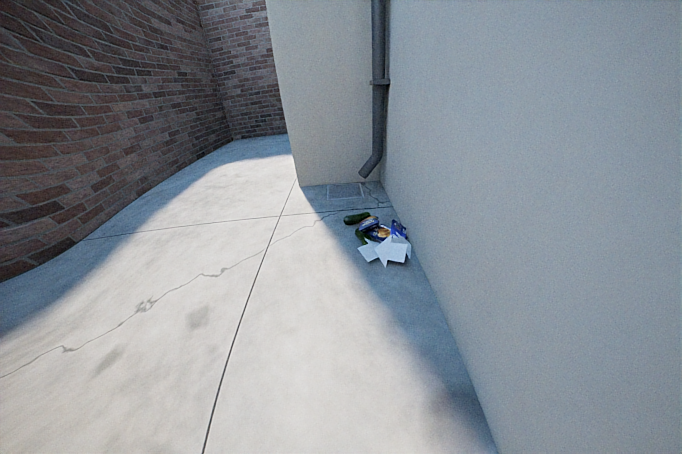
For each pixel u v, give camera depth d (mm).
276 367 487
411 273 727
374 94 951
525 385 273
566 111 183
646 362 128
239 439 356
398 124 857
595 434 161
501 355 337
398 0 601
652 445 129
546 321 243
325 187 1371
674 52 108
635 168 129
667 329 118
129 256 866
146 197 1511
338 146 1254
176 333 553
